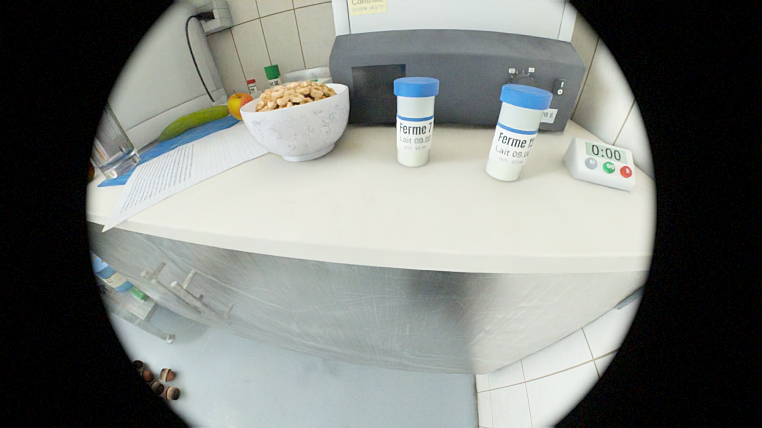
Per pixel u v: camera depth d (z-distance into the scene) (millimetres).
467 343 335
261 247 161
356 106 280
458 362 461
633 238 116
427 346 372
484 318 250
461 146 240
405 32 241
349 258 150
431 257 135
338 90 250
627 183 152
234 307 408
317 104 182
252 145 293
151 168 281
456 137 261
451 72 233
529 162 205
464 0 208
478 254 128
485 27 224
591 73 262
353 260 151
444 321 270
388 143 258
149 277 284
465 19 223
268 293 296
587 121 289
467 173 195
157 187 231
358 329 346
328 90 225
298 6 480
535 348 340
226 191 204
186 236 175
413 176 197
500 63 214
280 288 272
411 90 158
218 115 449
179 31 412
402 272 195
